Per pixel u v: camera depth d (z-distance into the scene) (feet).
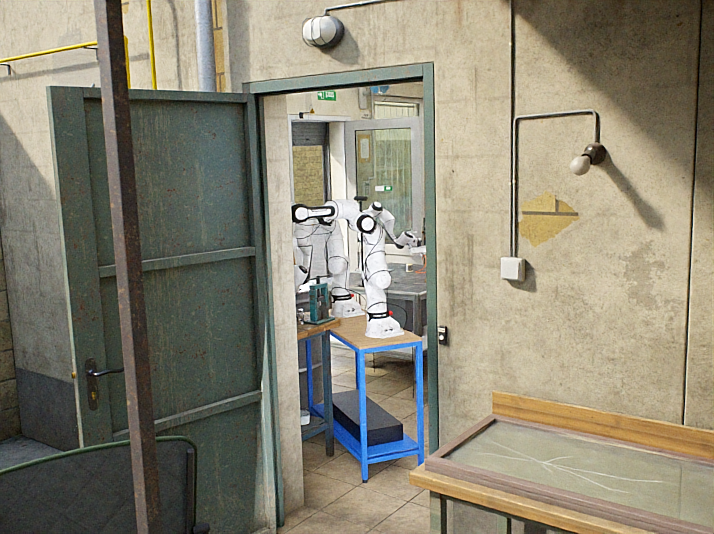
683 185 7.285
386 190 24.194
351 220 13.092
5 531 6.397
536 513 6.524
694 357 7.460
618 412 8.019
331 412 14.371
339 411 14.816
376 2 9.105
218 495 10.844
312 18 9.592
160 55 11.639
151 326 9.820
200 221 10.192
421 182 23.350
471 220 8.755
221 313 10.578
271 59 10.265
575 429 8.209
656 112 7.337
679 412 7.629
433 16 8.663
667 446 7.624
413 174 23.408
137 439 5.163
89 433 9.226
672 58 7.177
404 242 22.228
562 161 7.985
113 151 4.847
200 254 10.103
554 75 7.900
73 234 8.845
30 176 14.438
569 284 8.141
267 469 11.292
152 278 9.763
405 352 18.962
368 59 9.298
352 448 13.763
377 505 12.426
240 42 10.570
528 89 8.097
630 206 7.622
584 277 8.027
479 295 8.837
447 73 8.662
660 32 7.207
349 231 25.290
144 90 9.305
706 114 7.069
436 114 8.829
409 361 20.825
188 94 9.742
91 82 12.816
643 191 7.523
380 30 9.129
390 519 11.941
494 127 8.404
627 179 7.601
